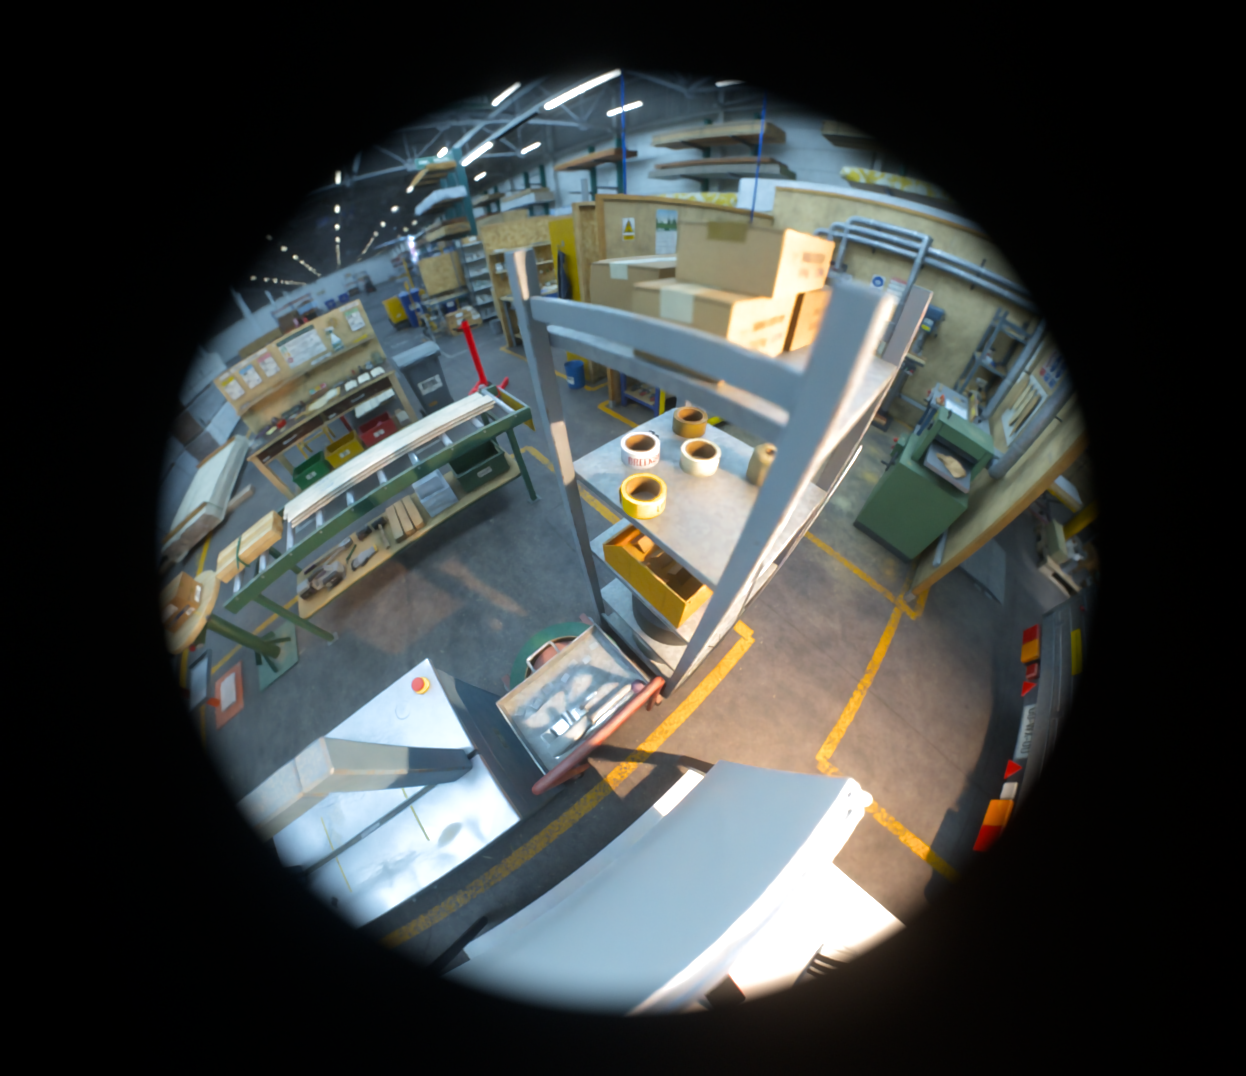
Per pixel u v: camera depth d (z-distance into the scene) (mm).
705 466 737
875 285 2531
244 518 2580
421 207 6428
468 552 2160
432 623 1822
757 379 255
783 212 2669
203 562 2166
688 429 845
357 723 769
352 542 1862
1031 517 2236
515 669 1357
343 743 372
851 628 1716
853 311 154
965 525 1491
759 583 1000
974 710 1279
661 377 381
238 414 1740
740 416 327
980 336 1968
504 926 745
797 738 1373
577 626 1486
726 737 1412
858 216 2074
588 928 325
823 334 179
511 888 978
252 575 2052
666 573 1032
